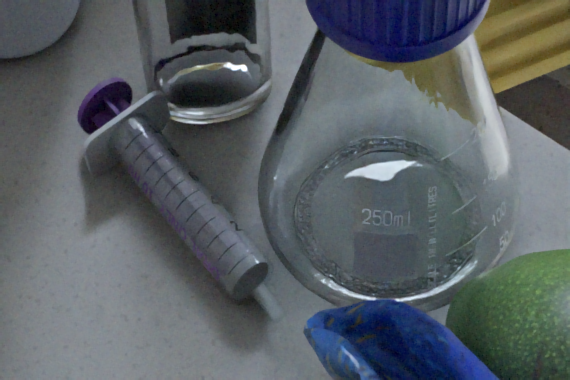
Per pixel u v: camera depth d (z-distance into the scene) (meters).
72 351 0.451
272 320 0.454
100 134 0.473
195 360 0.447
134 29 0.523
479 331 0.379
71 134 0.498
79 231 0.475
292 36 0.519
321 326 0.391
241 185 0.483
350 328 0.390
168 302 0.459
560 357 0.355
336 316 0.390
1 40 0.504
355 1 0.367
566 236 0.468
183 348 0.450
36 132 0.499
